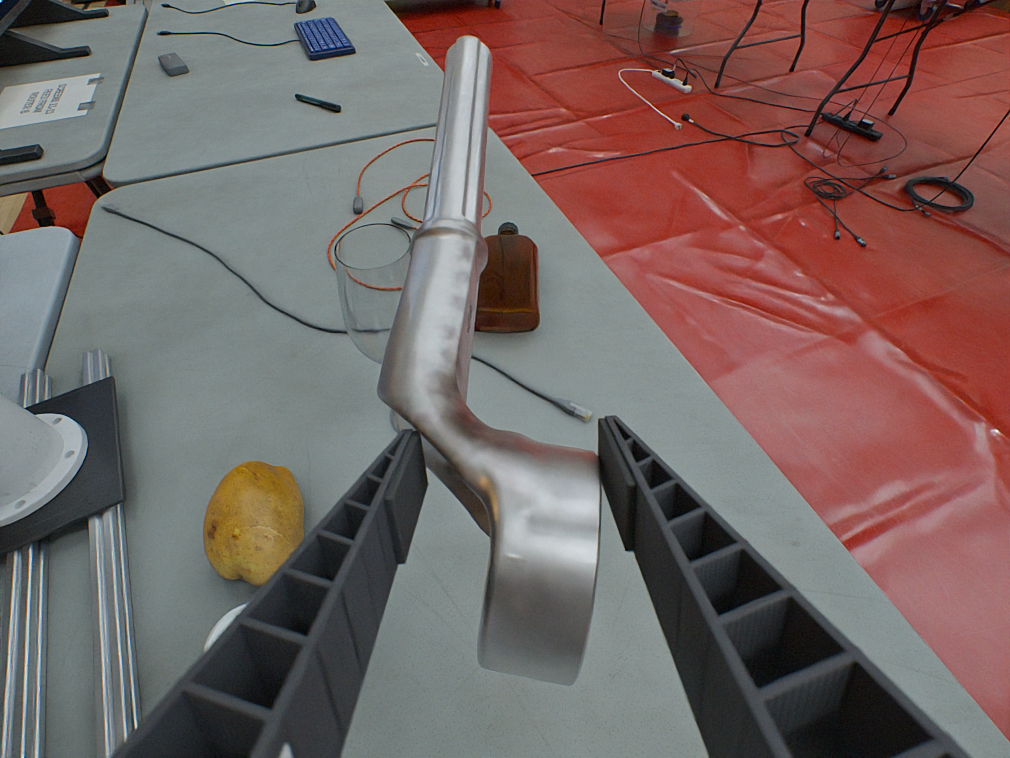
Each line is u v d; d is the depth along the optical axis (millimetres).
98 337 604
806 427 1351
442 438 116
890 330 1580
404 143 919
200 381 555
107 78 1169
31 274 688
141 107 1054
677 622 72
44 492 430
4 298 656
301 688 57
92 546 414
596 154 2375
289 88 1105
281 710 53
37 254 718
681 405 520
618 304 623
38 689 359
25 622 377
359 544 80
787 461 1285
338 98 1063
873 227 1943
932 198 2067
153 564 424
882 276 1752
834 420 1363
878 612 387
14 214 2140
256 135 956
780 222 1978
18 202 2204
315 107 1035
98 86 1138
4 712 340
